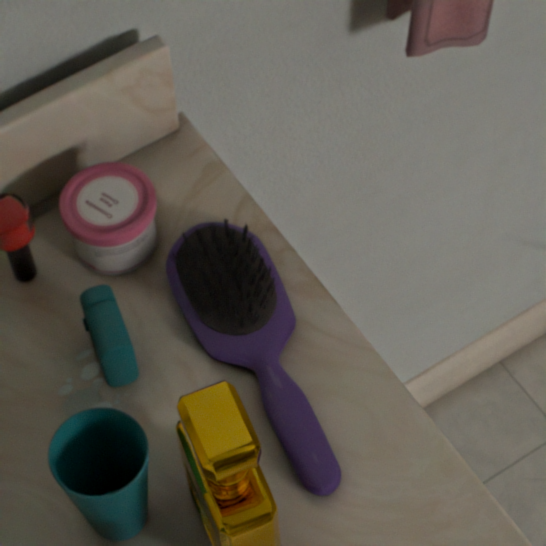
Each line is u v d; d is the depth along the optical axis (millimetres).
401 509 890
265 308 932
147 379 921
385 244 1457
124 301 947
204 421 747
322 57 1117
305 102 1155
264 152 1178
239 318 911
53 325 936
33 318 937
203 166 1002
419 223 1466
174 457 897
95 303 888
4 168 924
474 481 902
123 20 933
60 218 975
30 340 929
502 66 1305
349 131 1235
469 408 1884
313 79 1135
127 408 911
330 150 1241
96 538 869
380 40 1147
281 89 1118
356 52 1140
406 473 902
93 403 910
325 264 1411
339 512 887
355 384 929
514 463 1851
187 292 935
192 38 996
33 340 930
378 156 1302
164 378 922
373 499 892
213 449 740
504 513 894
